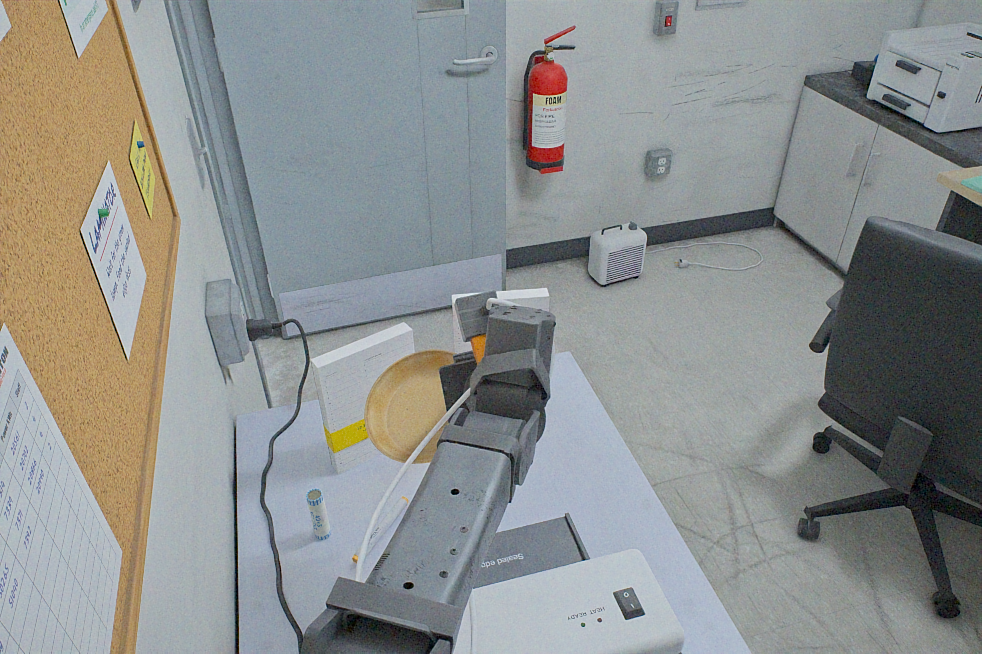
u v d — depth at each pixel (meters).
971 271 1.420
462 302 0.736
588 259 3.329
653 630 0.821
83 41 0.656
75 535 0.434
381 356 1.058
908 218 2.714
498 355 0.637
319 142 2.479
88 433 0.491
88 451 0.485
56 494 0.417
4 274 0.404
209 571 0.845
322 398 1.040
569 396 1.259
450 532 0.502
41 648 0.365
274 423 1.218
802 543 2.085
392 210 2.704
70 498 0.436
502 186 2.787
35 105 0.503
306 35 2.277
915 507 2.047
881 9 3.041
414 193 2.692
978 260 1.409
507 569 0.951
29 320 0.427
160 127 1.048
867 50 3.136
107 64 0.738
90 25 0.692
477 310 0.736
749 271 3.226
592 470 1.124
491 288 3.041
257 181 2.490
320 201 2.599
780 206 3.430
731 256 3.328
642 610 0.838
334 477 1.122
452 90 2.517
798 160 3.250
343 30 2.301
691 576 0.973
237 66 2.267
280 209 2.571
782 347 2.796
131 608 0.502
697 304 3.032
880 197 2.827
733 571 2.016
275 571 0.990
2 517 0.349
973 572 2.000
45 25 0.558
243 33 2.220
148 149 0.869
